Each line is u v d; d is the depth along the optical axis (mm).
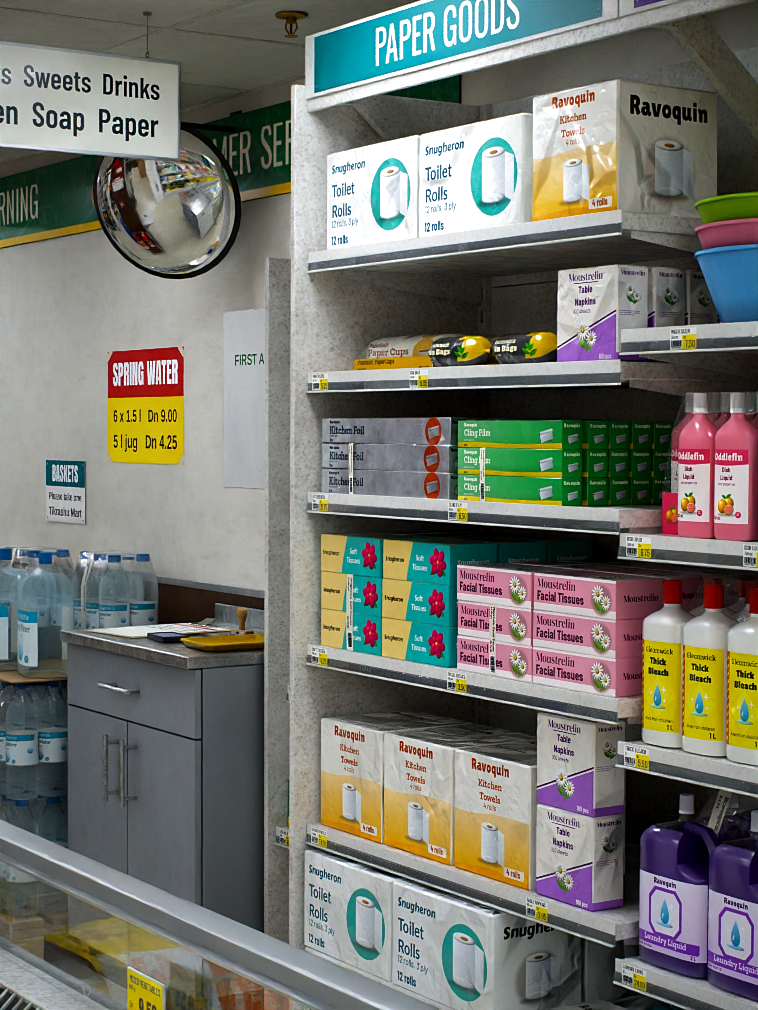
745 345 3027
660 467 3570
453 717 4344
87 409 6175
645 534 3295
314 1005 1920
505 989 3588
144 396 5838
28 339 6550
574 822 3426
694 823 3242
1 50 4069
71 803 5198
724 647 3135
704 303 3421
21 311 6595
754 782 3027
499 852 3616
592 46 4095
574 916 3400
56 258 6352
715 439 3125
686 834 3222
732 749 3096
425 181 3774
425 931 3744
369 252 3902
